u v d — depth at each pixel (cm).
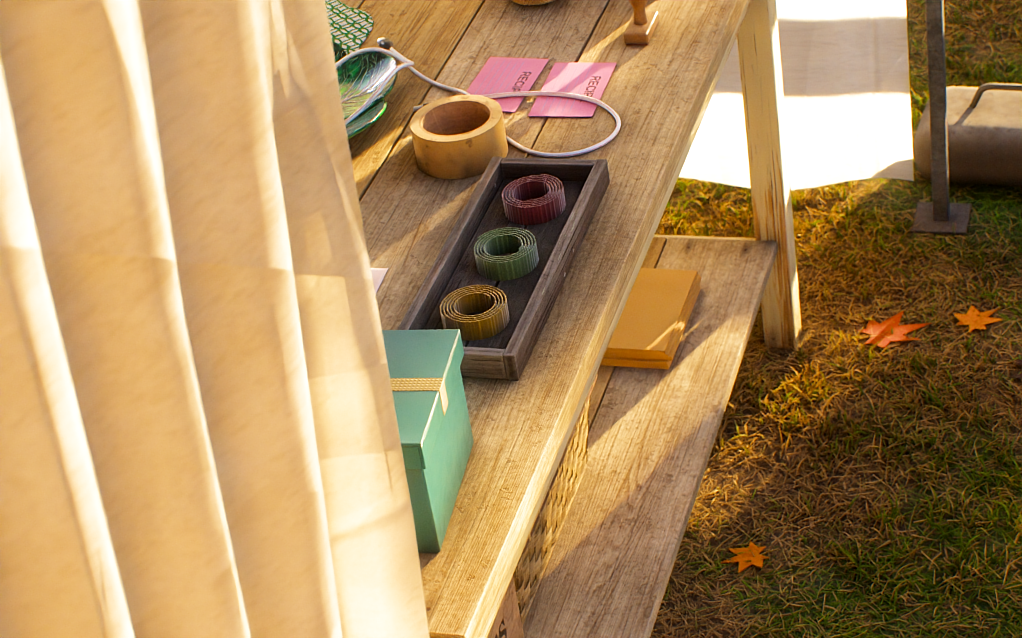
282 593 121.1
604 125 242.8
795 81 352.8
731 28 261.3
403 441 178.7
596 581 264.5
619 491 278.2
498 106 239.9
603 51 257.6
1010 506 293.9
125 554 106.0
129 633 100.7
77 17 95.0
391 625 135.9
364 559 133.3
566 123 244.4
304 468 119.7
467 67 259.3
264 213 113.2
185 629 109.7
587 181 227.3
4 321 90.2
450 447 189.3
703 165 367.6
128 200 99.6
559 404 200.7
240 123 110.6
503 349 204.2
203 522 108.0
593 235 224.1
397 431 131.8
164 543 107.2
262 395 116.2
